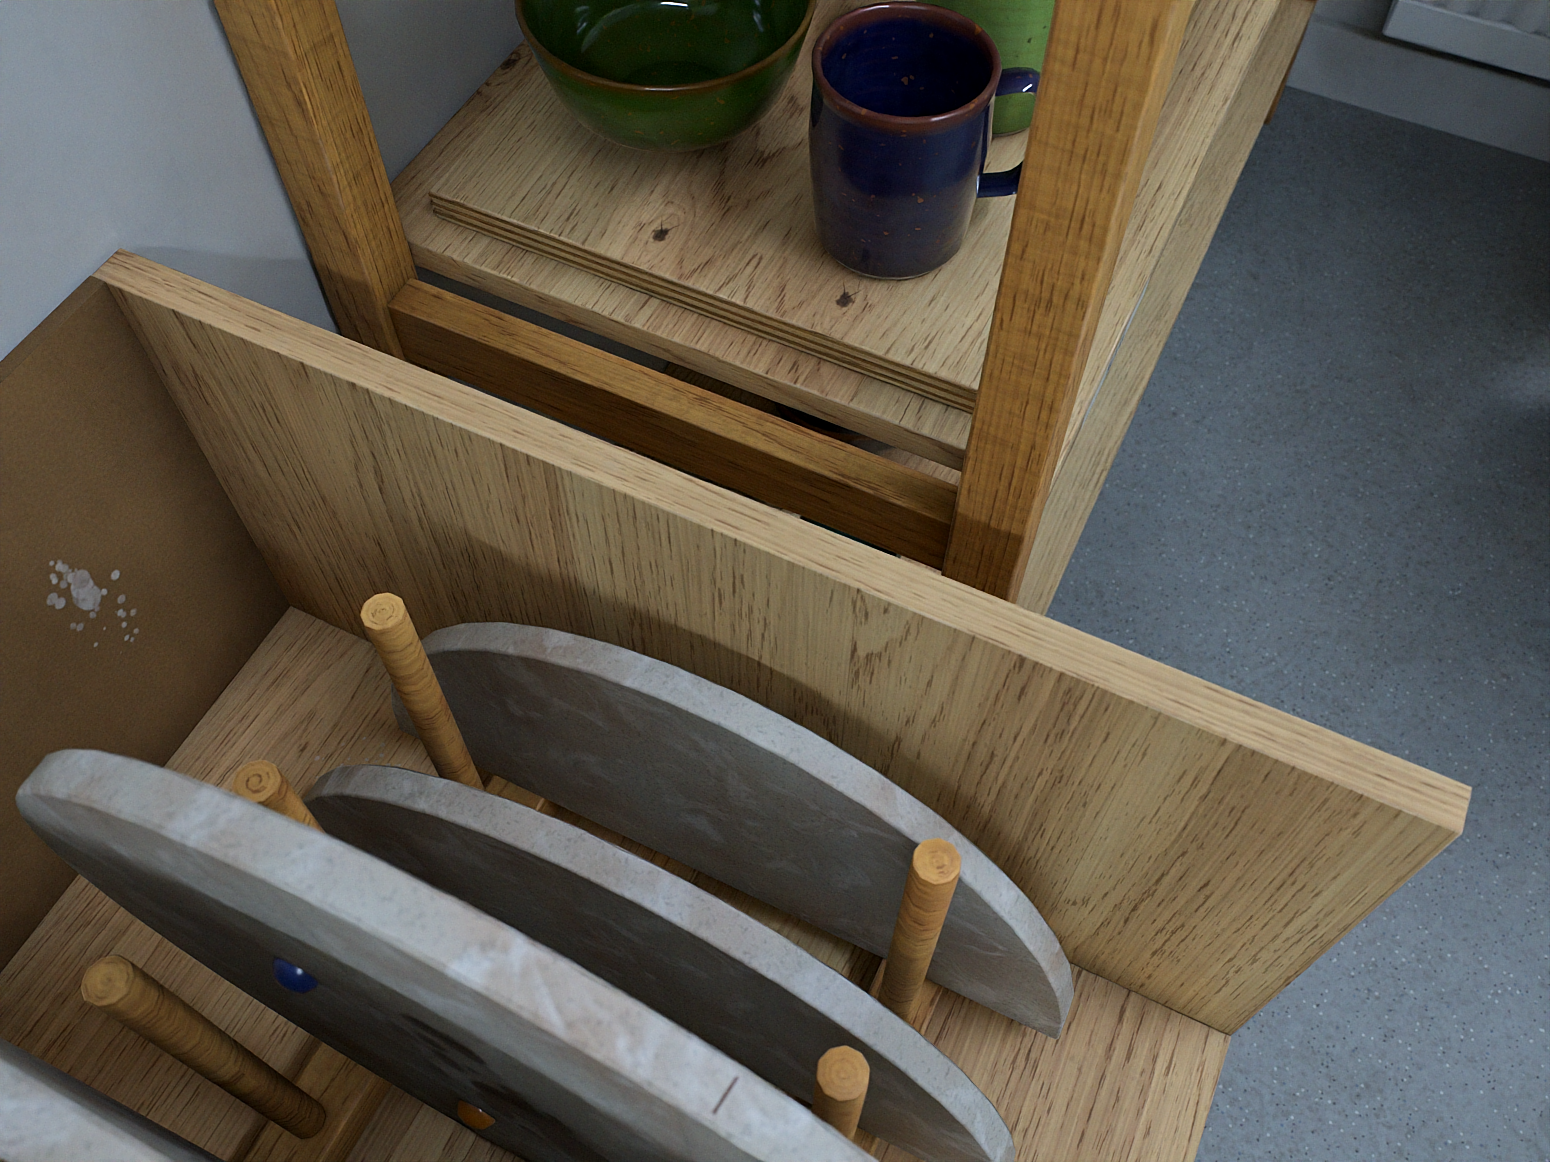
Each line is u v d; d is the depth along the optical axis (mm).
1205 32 779
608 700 528
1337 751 441
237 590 709
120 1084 624
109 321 558
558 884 490
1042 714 484
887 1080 499
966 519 600
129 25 526
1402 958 1062
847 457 639
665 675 508
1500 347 1399
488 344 675
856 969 653
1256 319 1418
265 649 745
